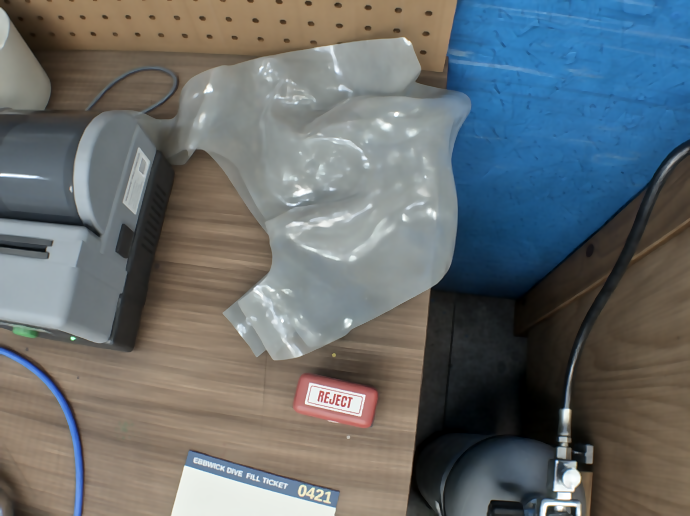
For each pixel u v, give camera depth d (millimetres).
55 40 497
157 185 419
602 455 713
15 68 426
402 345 409
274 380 402
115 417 394
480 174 727
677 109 515
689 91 484
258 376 403
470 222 893
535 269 1080
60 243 316
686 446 508
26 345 413
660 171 408
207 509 370
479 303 1332
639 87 495
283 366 405
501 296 1313
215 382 402
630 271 714
